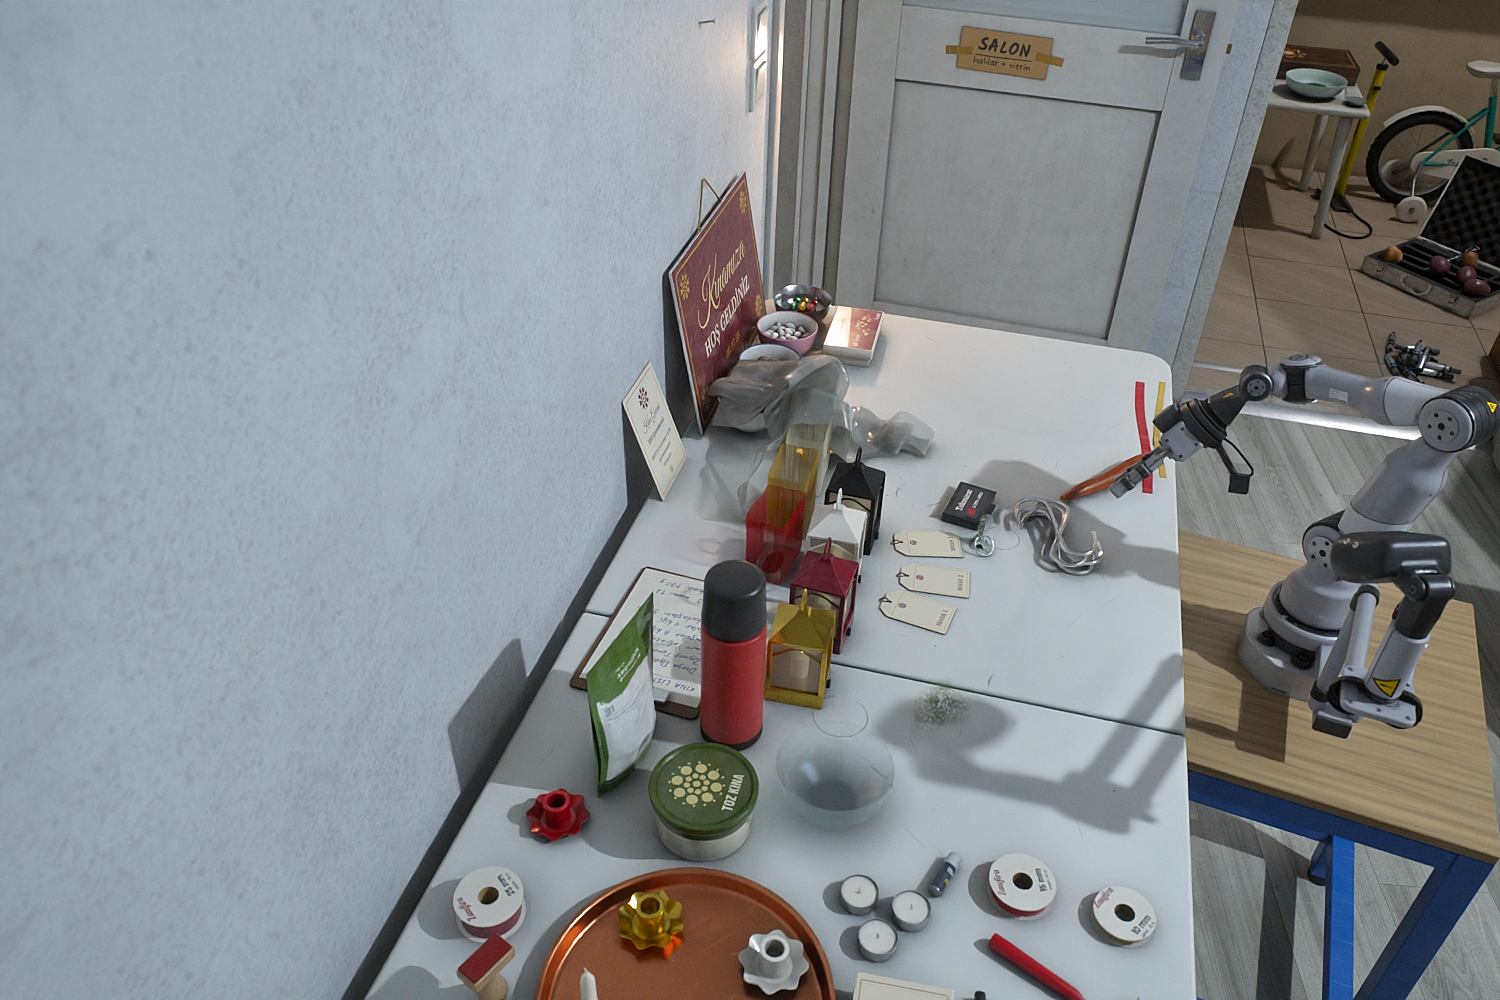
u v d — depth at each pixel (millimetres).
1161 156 2804
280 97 777
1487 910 2036
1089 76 2748
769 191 2211
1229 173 2938
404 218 958
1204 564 1756
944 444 1812
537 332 1268
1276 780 1431
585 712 1352
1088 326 3120
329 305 875
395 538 1039
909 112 2932
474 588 1226
